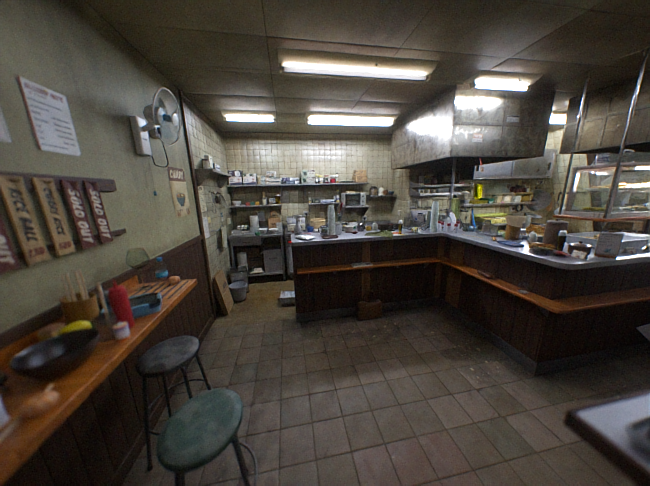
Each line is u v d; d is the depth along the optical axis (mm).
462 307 2354
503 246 1760
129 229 1290
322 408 1470
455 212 2673
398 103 2498
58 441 842
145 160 1481
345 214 4093
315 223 3728
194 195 2225
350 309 2528
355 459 1186
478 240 1981
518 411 1416
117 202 1212
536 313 1638
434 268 2618
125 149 1300
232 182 3455
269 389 1623
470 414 1405
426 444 1247
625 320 1735
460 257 2335
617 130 2154
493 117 2210
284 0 1117
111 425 1081
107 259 1122
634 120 2046
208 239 2537
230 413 848
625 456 423
